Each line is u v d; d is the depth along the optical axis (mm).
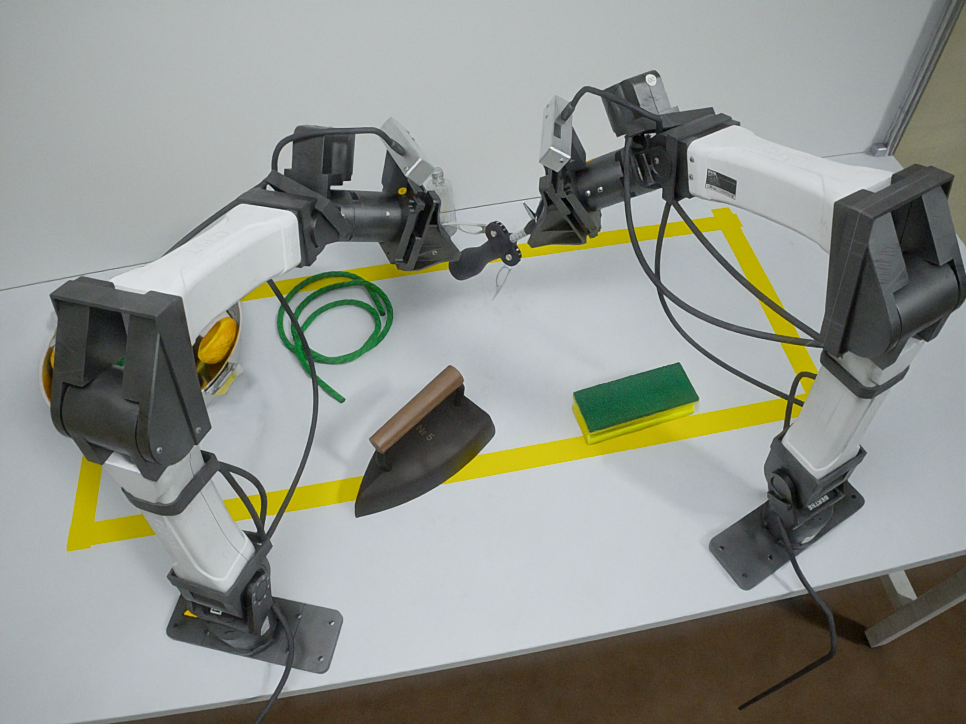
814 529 733
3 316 1067
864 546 782
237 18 826
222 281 541
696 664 1467
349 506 847
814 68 1033
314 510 846
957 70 1174
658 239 732
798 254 1056
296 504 851
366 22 862
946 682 1405
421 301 1036
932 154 1340
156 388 456
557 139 694
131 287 475
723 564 774
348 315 1027
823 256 1051
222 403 946
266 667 738
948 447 849
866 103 1106
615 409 862
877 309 482
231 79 891
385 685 1475
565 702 1437
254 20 833
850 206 464
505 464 870
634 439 881
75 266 1095
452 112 996
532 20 900
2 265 1062
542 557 797
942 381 907
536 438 890
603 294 1026
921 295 486
